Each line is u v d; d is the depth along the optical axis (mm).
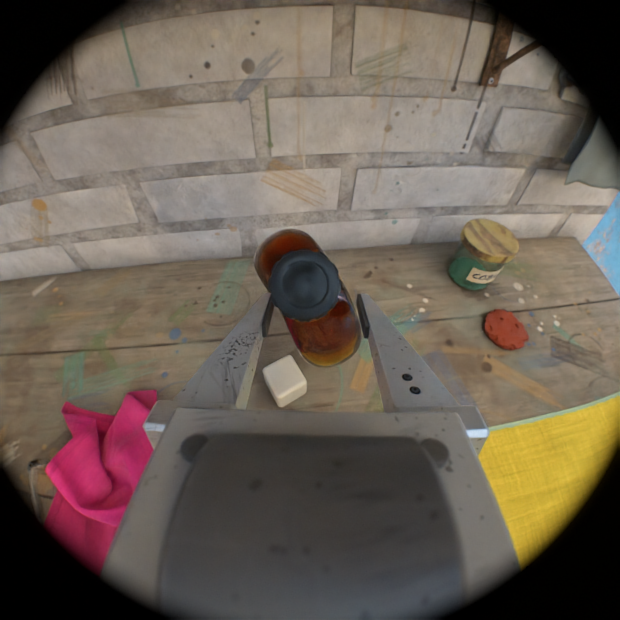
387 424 64
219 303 456
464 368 391
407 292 469
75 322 434
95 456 286
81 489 266
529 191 465
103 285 479
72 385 373
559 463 309
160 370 390
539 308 452
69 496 250
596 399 356
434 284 479
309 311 126
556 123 367
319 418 66
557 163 426
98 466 283
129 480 303
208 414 67
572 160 373
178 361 398
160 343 415
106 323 434
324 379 384
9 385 368
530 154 410
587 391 364
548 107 353
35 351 403
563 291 471
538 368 388
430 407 89
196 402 92
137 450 298
